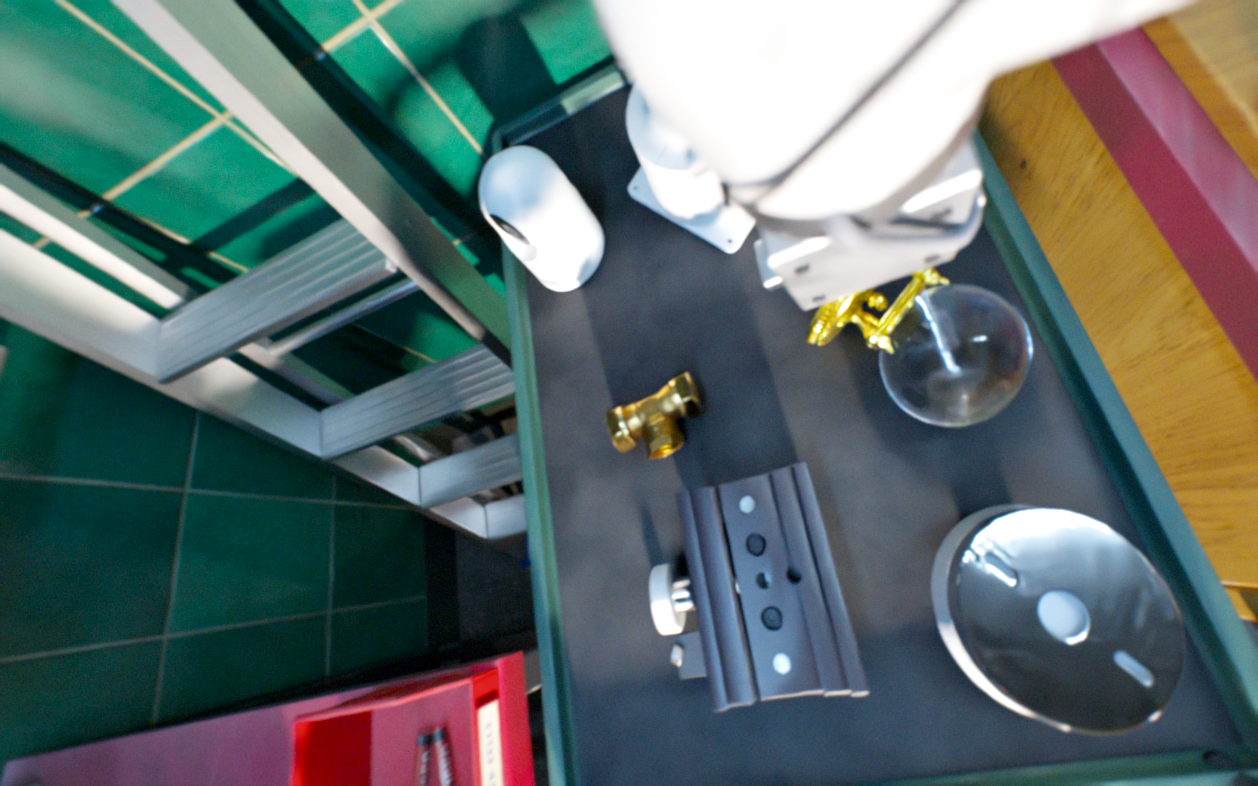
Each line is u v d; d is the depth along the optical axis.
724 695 0.270
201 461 0.804
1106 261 0.332
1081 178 0.334
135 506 0.709
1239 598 0.303
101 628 0.643
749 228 0.403
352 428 0.705
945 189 0.140
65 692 0.599
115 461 0.700
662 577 0.304
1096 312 0.355
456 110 0.518
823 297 0.209
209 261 0.632
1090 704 0.219
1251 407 0.260
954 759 0.273
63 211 0.470
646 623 0.352
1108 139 0.292
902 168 0.108
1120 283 0.325
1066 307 0.298
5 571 0.579
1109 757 0.252
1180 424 0.308
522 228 0.373
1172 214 0.265
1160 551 0.263
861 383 0.342
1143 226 0.296
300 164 0.373
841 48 0.071
